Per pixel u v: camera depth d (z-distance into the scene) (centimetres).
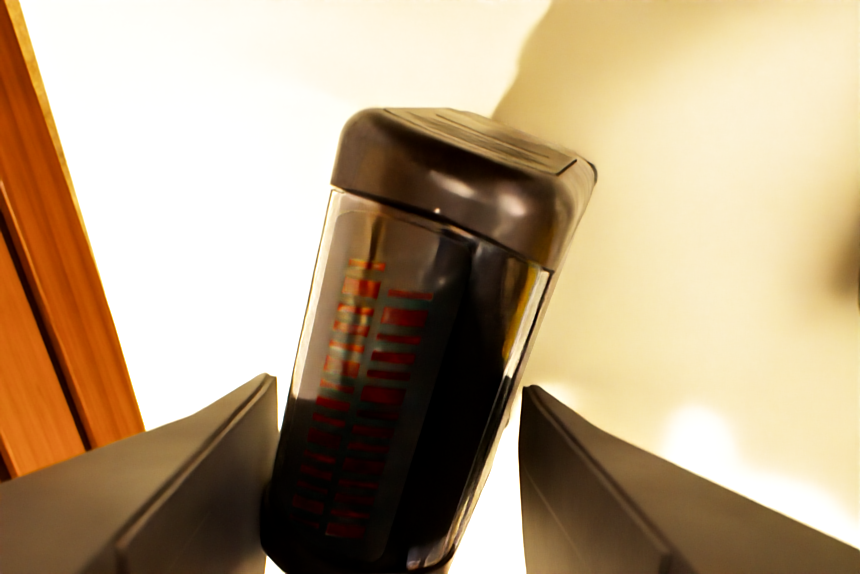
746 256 16.7
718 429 18.5
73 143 17.9
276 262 18.4
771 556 7.6
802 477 18.7
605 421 18.8
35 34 17.0
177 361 19.9
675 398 18.3
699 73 15.4
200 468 9.0
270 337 19.2
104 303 85.5
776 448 18.4
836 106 15.3
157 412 20.7
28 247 75.5
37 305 77.8
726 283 17.0
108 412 85.2
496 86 16.1
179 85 17.0
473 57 15.9
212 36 16.5
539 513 12.4
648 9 15.1
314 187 17.5
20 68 75.7
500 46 15.7
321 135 17.0
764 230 16.4
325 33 16.1
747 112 15.6
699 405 18.3
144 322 19.6
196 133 17.4
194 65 16.8
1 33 73.7
